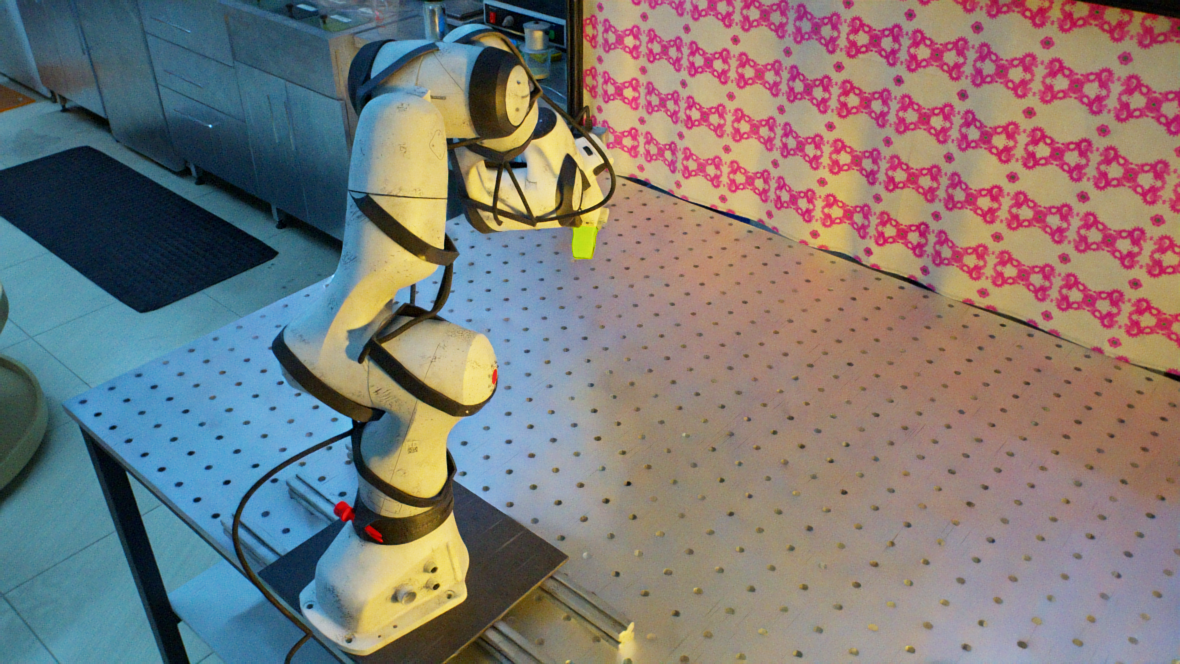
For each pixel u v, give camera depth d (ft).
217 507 4.845
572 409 5.473
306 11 10.828
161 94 12.759
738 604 4.335
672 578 4.459
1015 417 5.405
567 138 5.047
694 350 5.940
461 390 3.575
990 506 4.835
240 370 5.786
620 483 4.977
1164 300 5.559
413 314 3.826
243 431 5.325
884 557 4.561
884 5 5.962
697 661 4.088
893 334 6.076
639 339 6.039
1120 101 5.297
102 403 5.532
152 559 6.210
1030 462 5.101
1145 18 5.063
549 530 4.708
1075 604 4.333
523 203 4.739
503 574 4.325
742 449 5.190
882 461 5.109
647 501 4.869
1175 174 5.244
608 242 7.055
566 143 5.040
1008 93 5.656
